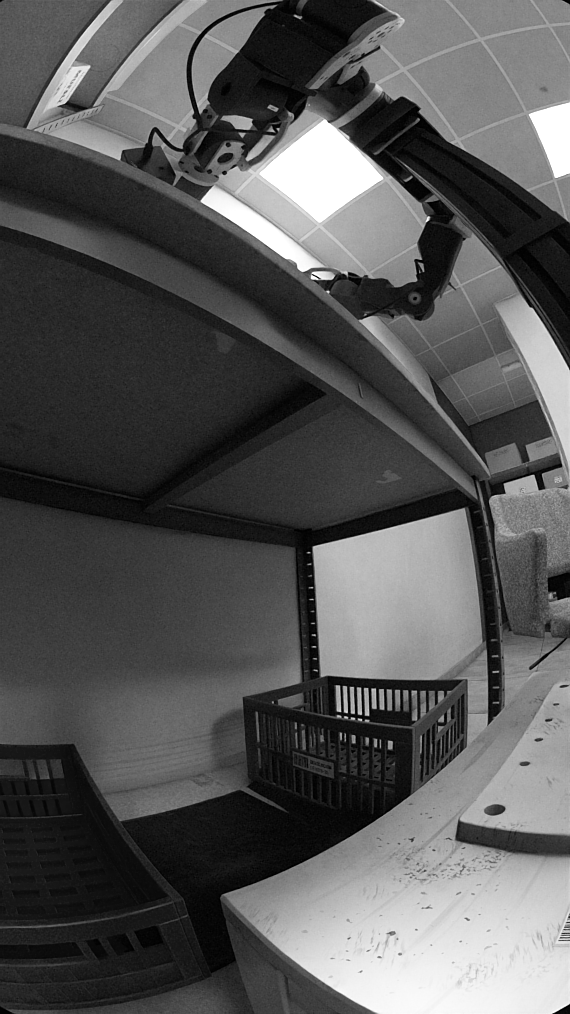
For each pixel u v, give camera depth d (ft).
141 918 0.285
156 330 0.925
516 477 12.442
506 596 3.049
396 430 1.265
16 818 0.792
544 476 10.548
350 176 4.526
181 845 1.037
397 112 0.608
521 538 2.730
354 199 5.080
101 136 2.688
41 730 1.390
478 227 0.540
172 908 0.347
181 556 2.538
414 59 1.546
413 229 5.690
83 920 0.203
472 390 11.914
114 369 1.068
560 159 2.553
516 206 0.439
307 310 0.902
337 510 2.936
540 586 2.449
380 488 2.443
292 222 5.735
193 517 2.672
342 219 5.625
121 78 1.176
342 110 0.684
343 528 3.204
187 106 2.751
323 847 1.003
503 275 6.467
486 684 4.853
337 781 1.432
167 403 1.315
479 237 0.659
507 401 12.454
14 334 0.783
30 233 0.368
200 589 2.576
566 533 3.364
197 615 2.488
